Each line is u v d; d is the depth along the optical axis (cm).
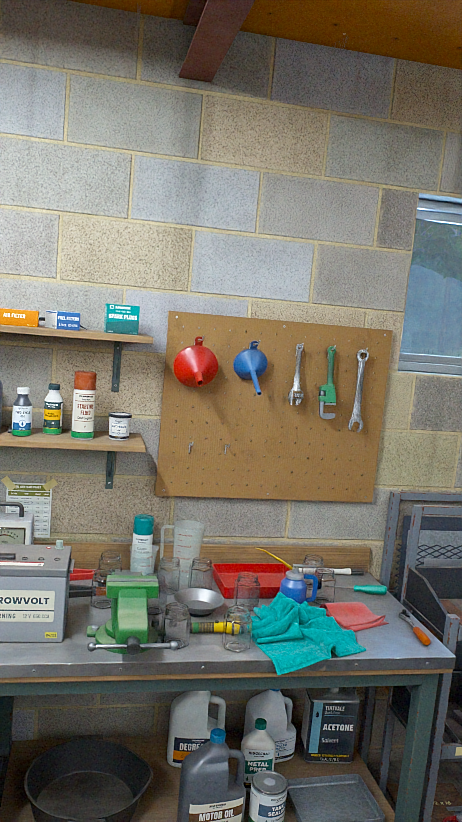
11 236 205.0
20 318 192.2
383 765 236.5
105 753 216.0
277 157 216.5
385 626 200.3
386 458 240.3
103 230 209.8
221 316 218.2
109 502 223.6
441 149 226.4
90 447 197.4
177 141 209.8
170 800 206.2
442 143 226.2
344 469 234.8
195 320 216.8
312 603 212.2
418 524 224.3
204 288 218.5
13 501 217.3
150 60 204.7
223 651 176.8
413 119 223.0
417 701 189.9
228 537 233.9
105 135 205.6
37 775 204.1
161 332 218.2
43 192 204.7
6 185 202.5
